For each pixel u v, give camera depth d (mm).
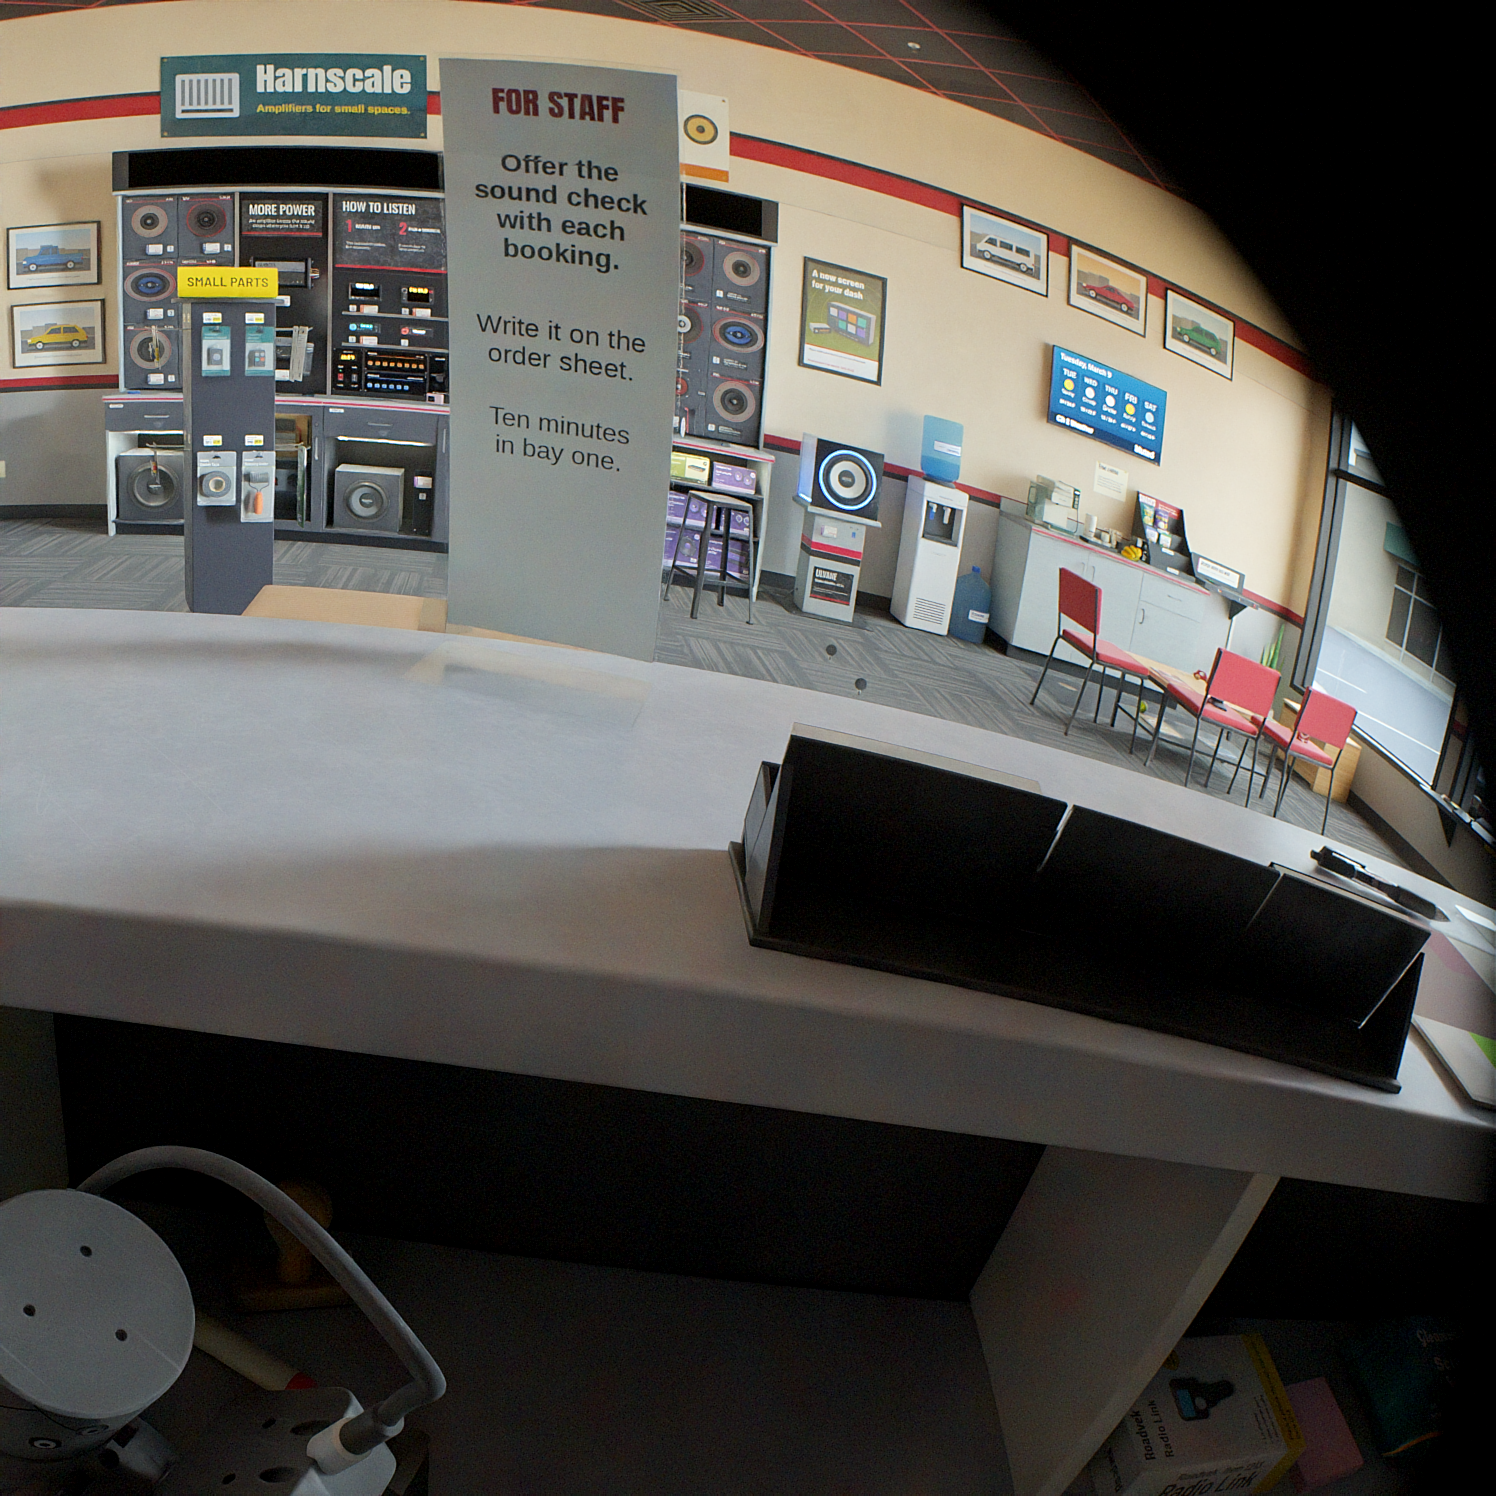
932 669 5108
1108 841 281
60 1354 272
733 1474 480
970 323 4855
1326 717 3360
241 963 335
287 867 357
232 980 339
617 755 441
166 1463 331
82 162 5651
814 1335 545
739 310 5121
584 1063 328
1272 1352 478
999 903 319
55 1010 361
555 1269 595
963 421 5257
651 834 381
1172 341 4278
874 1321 549
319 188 5204
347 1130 599
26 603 5256
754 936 319
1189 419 4551
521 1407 522
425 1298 581
